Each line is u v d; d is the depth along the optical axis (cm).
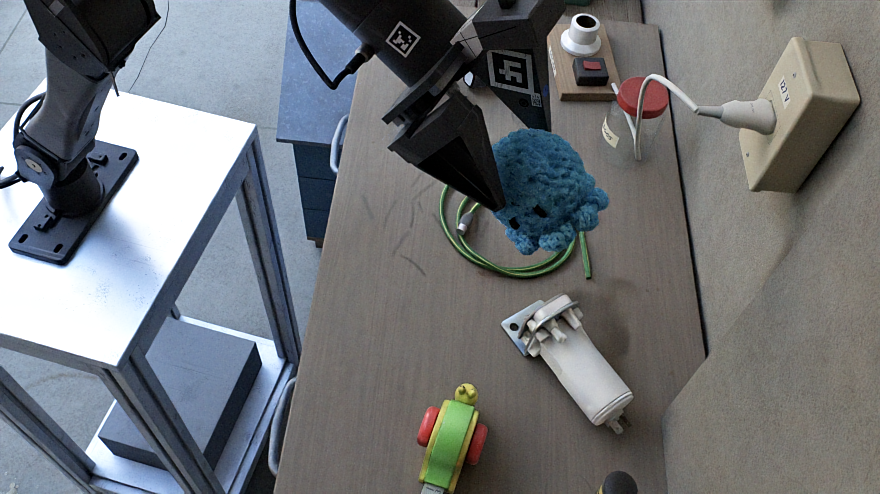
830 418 46.3
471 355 82.3
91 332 85.4
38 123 77.4
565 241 55.8
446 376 80.7
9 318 85.9
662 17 117.1
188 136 103.2
